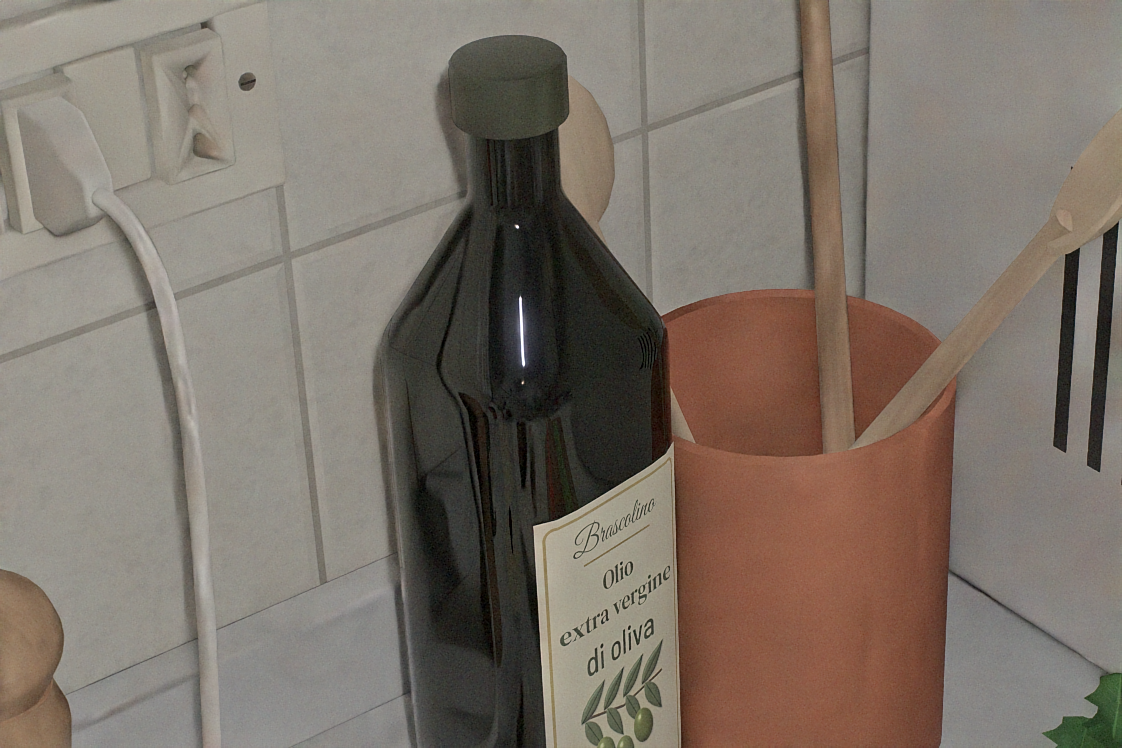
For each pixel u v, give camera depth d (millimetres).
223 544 889
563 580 757
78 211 745
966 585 985
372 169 862
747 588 813
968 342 793
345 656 914
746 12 935
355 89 845
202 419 862
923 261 918
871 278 947
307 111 837
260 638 891
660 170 941
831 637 822
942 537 839
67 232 762
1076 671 936
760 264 992
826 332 865
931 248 912
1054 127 838
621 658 791
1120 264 834
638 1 902
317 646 904
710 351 885
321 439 896
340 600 909
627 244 946
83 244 797
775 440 909
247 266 848
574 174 778
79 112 750
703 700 844
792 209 991
